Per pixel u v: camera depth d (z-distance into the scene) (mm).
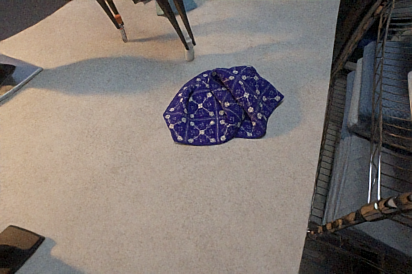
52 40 645
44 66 586
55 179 419
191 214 387
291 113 501
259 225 377
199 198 401
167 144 459
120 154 447
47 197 401
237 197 402
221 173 426
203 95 499
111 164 436
